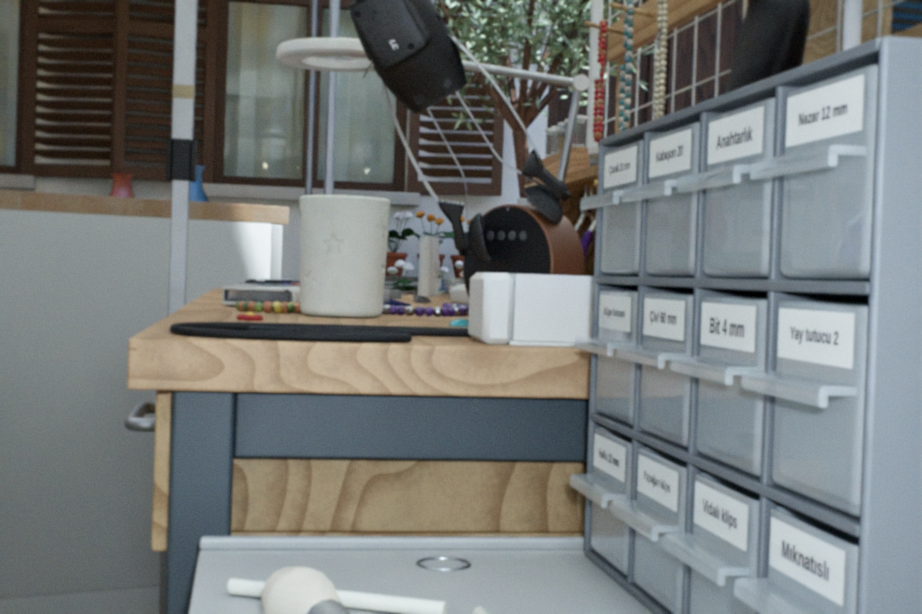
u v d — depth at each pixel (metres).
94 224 2.642
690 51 6.407
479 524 0.780
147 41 5.865
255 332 0.717
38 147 5.799
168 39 5.806
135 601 2.708
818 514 0.408
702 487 0.513
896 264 0.378
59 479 2.624
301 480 0.762
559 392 0.733
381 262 1.126
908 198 0.378
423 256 2.283
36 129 5.792
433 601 0.549
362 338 0.727
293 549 0.673
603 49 2.116
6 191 2.557
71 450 2.634
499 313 0.754
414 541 0.683
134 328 2.689
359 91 6.221
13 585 2.587
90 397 2.649
